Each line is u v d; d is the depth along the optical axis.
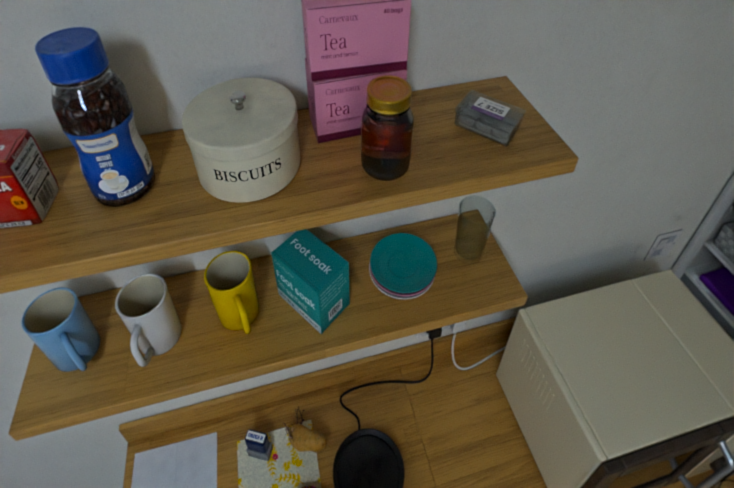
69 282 0.781
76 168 0.600
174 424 1.114
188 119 0.536
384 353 1.193
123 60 0.585
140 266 0.801
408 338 1.189
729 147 1.052
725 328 2.393
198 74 0.622
